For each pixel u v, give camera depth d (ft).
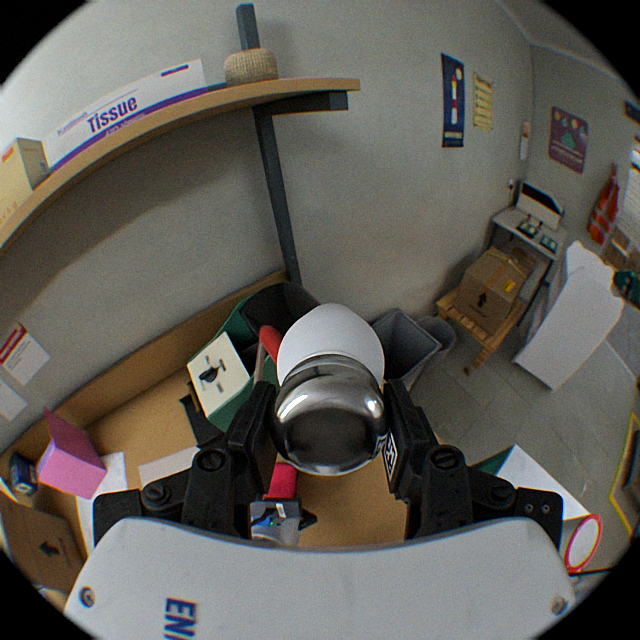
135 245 1.479
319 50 1.159
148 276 1.686
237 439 0.220
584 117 1.718
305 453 0.251
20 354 1.024
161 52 0.648
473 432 3.977
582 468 2.370
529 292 5.004
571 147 2.853
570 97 1.670
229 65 0.631
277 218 1.893
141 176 1.215
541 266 5.649
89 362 1.656
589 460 2.380
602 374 3.616
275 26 0.856
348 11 0.874
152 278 1.718
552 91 2.086
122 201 1.228
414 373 3.623
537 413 3.793
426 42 1.310
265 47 0.986
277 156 1.530
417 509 0.195
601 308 2.202
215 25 0.666
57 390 1.476
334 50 1.198
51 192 0.365
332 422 0.246
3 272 0.683
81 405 1.673
